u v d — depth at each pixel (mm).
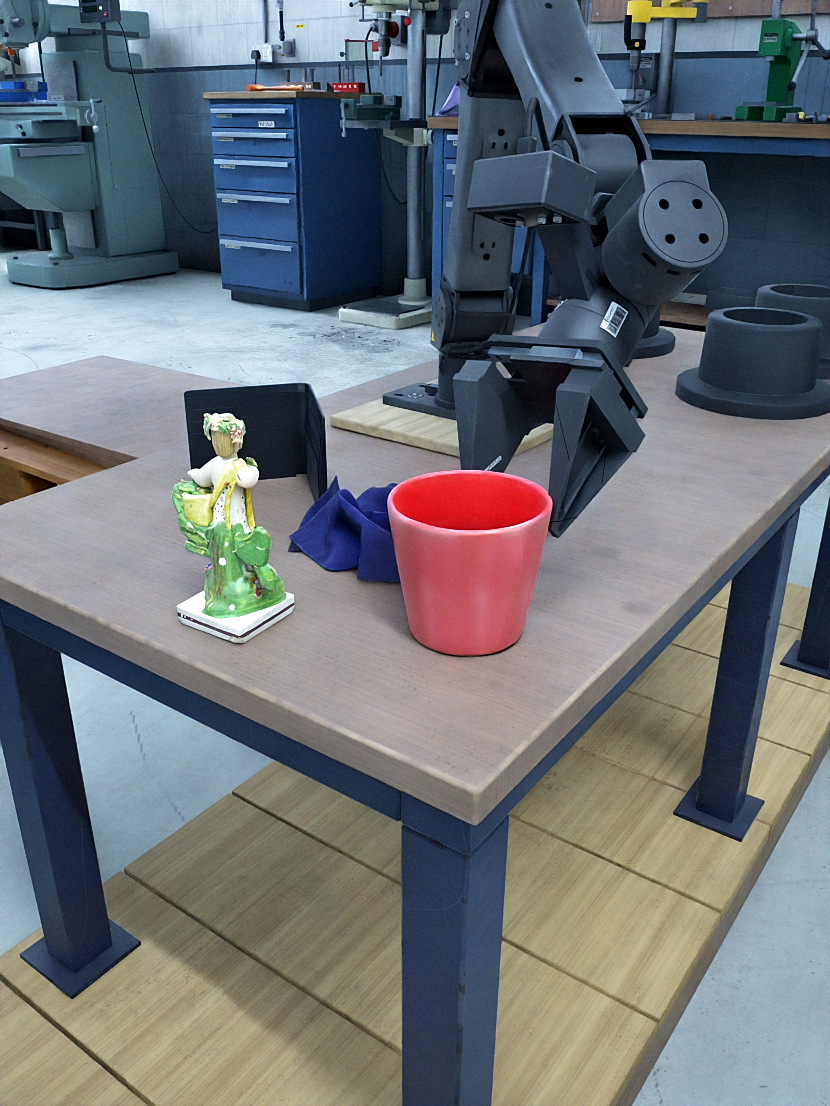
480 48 817
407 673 605
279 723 582
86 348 4030
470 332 1002
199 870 1130
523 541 583
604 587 714
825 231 3748
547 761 626
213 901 1086
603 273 651
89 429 2373
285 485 903
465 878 569
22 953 1007
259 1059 903
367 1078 886
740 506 861
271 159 4493
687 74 3859
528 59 724
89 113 4802
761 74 3694
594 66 723
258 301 4937
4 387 2728
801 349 1101
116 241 5556
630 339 652
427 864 585
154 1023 938
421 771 521
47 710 872
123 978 987
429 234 4864
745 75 3730
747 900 1232
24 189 5125
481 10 792
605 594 704
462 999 613
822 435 1051
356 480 916
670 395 1193
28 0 4902
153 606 684
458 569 582
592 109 687
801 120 3291
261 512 843
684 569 743
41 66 6137
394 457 976
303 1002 963
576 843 1176
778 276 3913
